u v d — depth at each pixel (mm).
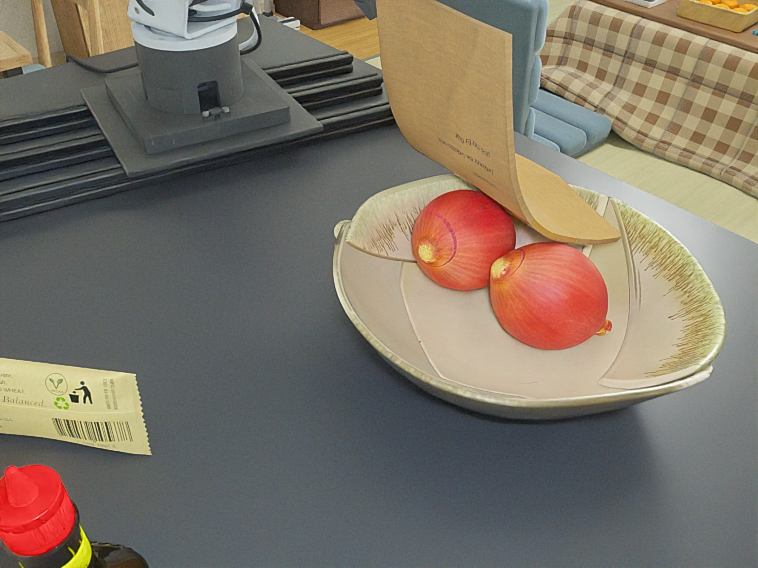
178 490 380
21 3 2769
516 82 2021
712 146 2421
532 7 1861
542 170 520
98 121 651
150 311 490
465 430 416
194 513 369
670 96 2472
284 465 394
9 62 1271
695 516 376
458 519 371
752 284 532
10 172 614
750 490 389
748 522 374
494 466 397
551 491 385
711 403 438
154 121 622
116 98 656
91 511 368
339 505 375
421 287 499
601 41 2603
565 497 383
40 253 537
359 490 383
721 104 2358
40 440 402
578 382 436
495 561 353
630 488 388
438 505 377
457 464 398
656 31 2442
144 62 616
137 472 388
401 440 409
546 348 439
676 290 445
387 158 665
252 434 410
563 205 483
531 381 442
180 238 557
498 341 469
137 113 633
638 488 389
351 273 448
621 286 485
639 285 471
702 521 374
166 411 421
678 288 444
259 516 369
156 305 495
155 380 440
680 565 354
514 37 1942
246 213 587
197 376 444
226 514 369
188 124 619
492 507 377
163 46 594
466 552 356
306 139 674
